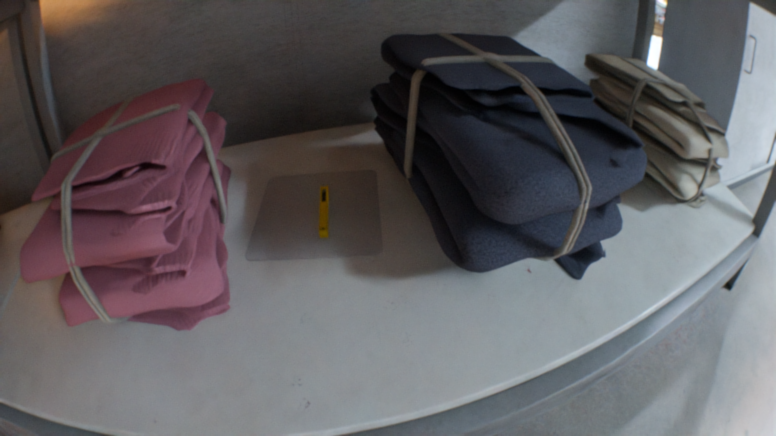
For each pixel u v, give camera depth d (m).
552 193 0.316
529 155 0.344
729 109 0.646
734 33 0.533
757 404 0.313
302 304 0.432
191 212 0.398
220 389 0.333
